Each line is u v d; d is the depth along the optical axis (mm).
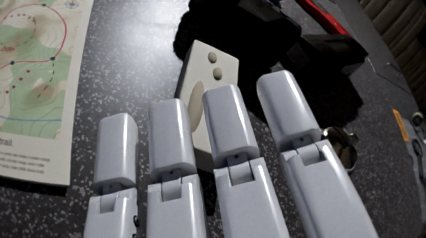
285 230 65
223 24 413
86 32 308
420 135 1043
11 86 232
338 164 75
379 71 1128
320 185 71
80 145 246
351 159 327
